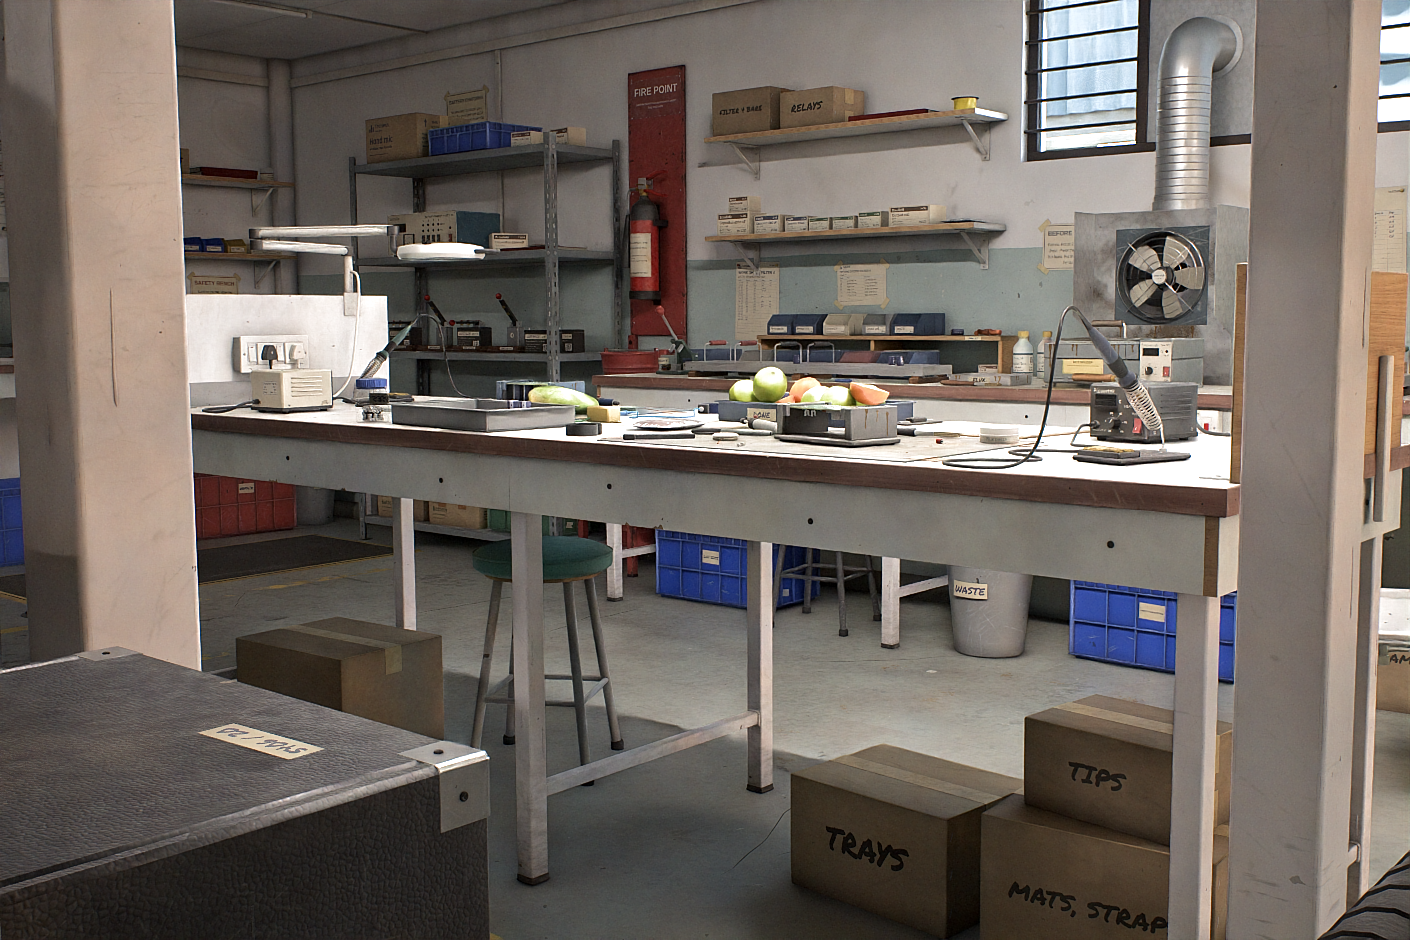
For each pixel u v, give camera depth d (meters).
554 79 6.155
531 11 6.212
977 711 3.698
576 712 3.137
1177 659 1.762
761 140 5.314
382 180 6.970
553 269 5.694
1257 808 1.580
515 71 6.307
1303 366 1.510
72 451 1.107
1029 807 2.262
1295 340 1.513
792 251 5.412
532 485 2.465
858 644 4.461
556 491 2.427
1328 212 1.482
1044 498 1.827
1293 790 1.553
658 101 5.767
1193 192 4.207
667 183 5.771
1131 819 2.135
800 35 5.309
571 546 3.205
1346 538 1.539
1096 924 2.139
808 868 2.551
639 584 5.486
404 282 6.924
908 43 5.015
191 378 3.374
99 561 1.124
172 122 1.148
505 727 3.578
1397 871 0.338
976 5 4.834
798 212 5.379
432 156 6.105
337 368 3.676
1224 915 2.069
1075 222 4.232
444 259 3.328
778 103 5.223
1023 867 2.205
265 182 7.116
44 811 0.703
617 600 5.155
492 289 6.519
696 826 2.874
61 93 1.081
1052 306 4.743
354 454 2.787
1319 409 1.503
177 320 1.161
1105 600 4.187
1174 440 2.329
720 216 5.401
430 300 6.809
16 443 6.514
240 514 6.774
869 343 5.221
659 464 2.253
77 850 0.651
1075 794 2.205
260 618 4.901
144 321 1.140
